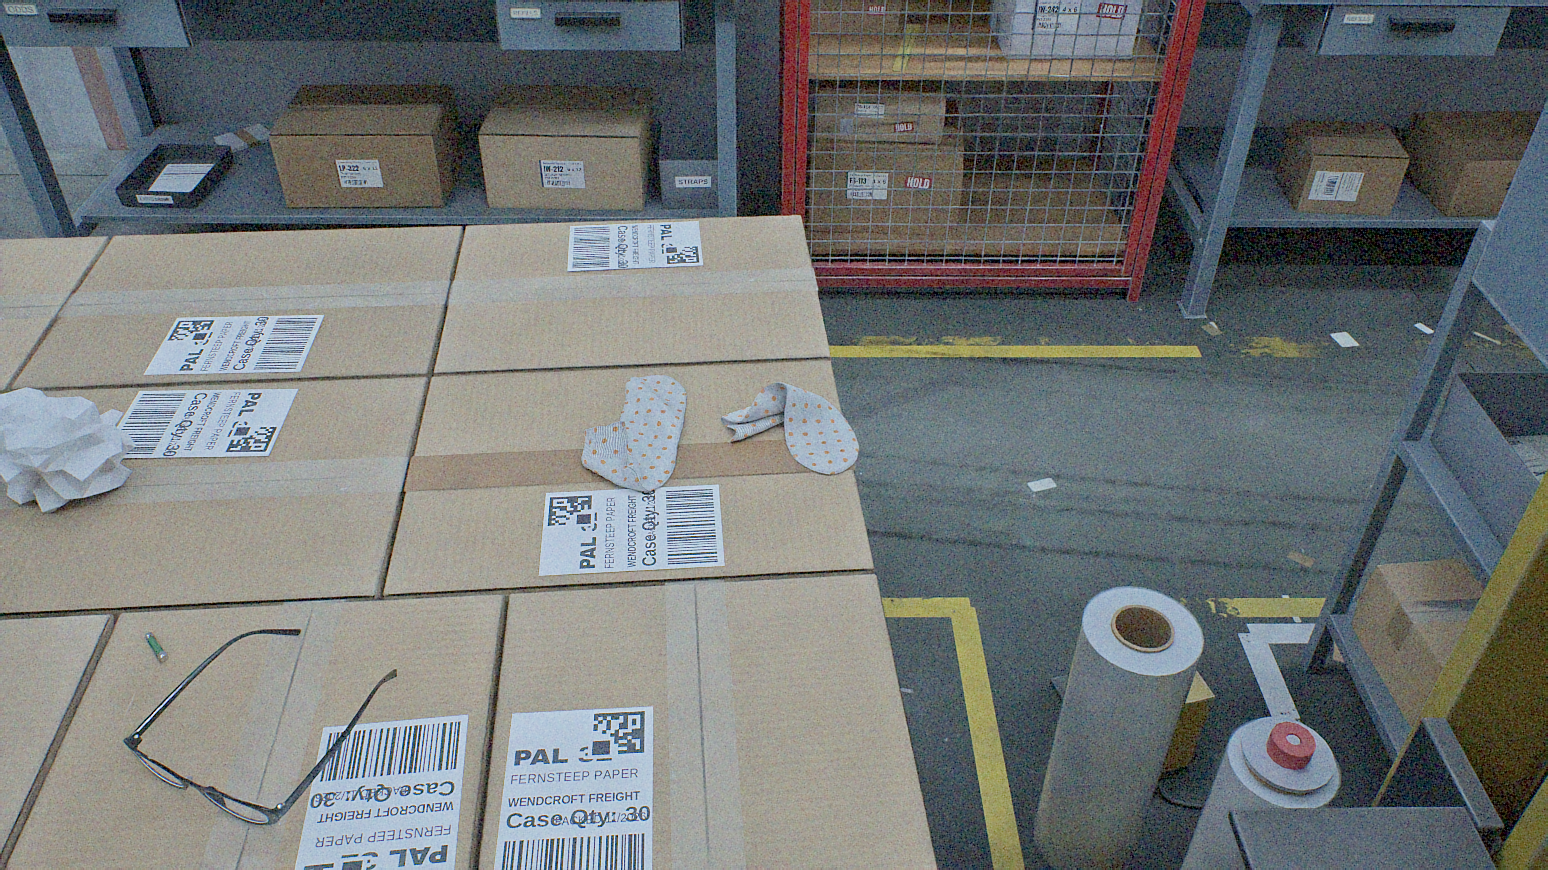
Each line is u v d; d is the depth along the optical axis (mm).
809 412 1159
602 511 1069
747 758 870
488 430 1156
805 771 862
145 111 3490
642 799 841
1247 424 2899
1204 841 1481
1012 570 2510
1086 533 2599
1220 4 3413
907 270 3241
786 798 844
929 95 2956
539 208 3183
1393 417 2927
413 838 816
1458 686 1313
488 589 997
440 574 1008
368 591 992
